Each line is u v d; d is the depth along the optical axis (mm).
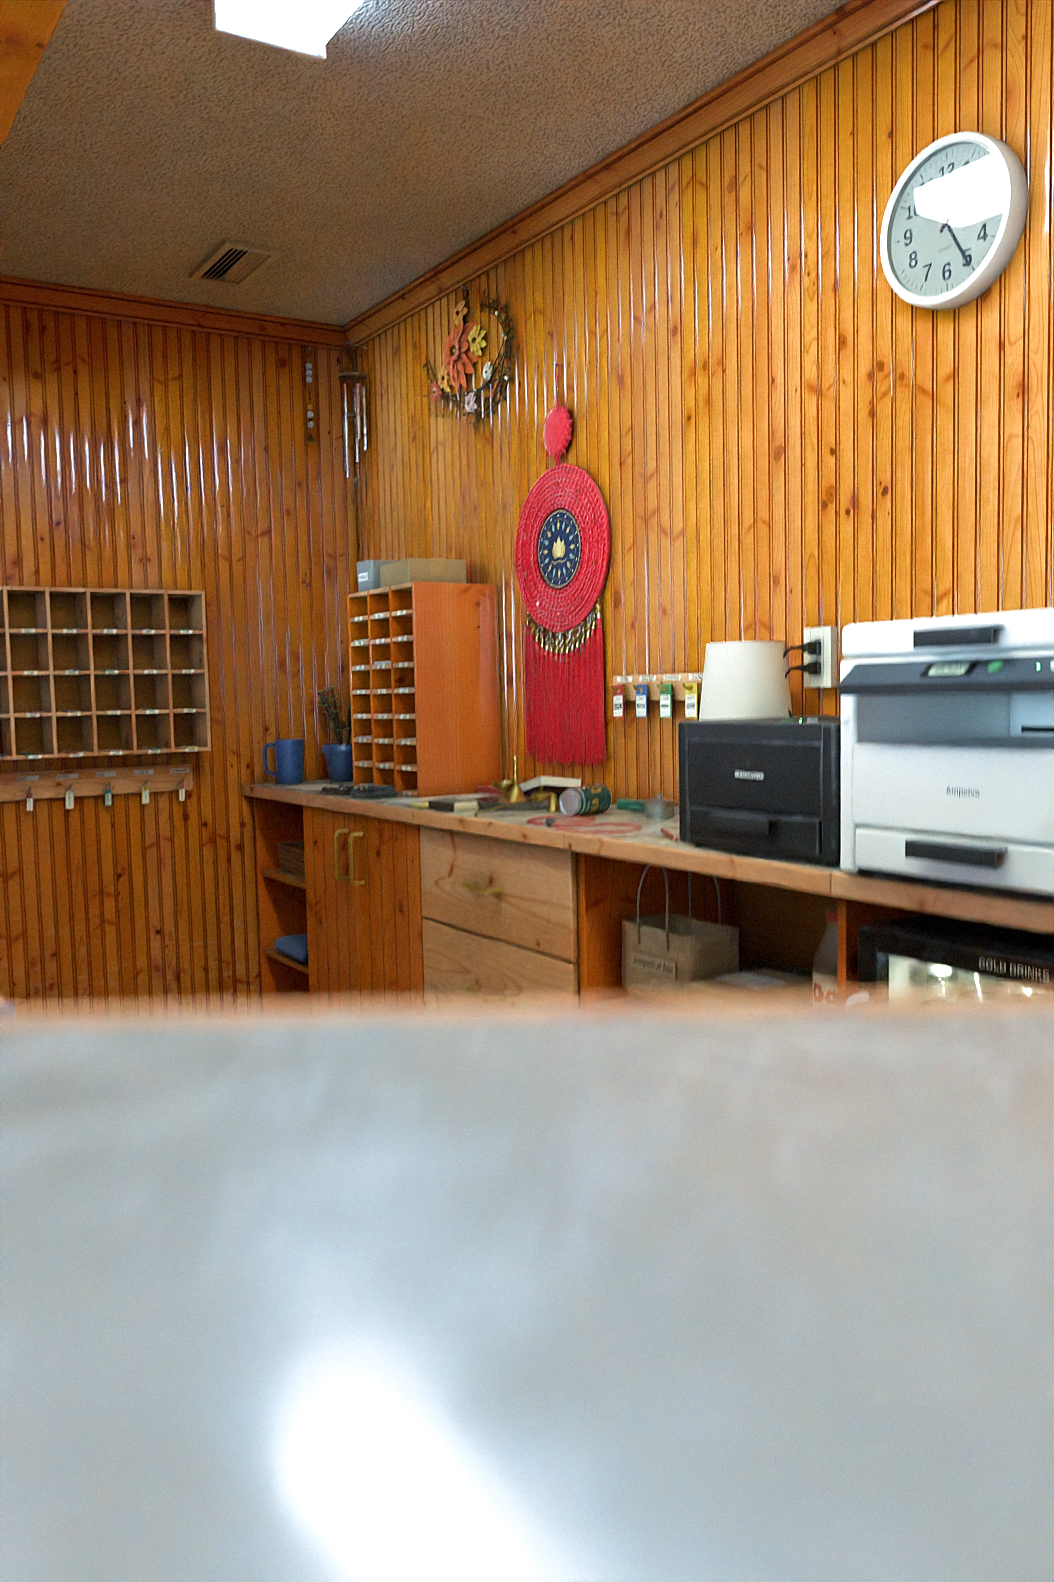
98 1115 297
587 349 2967
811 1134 274
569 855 2418
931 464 2137
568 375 3037
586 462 2996
